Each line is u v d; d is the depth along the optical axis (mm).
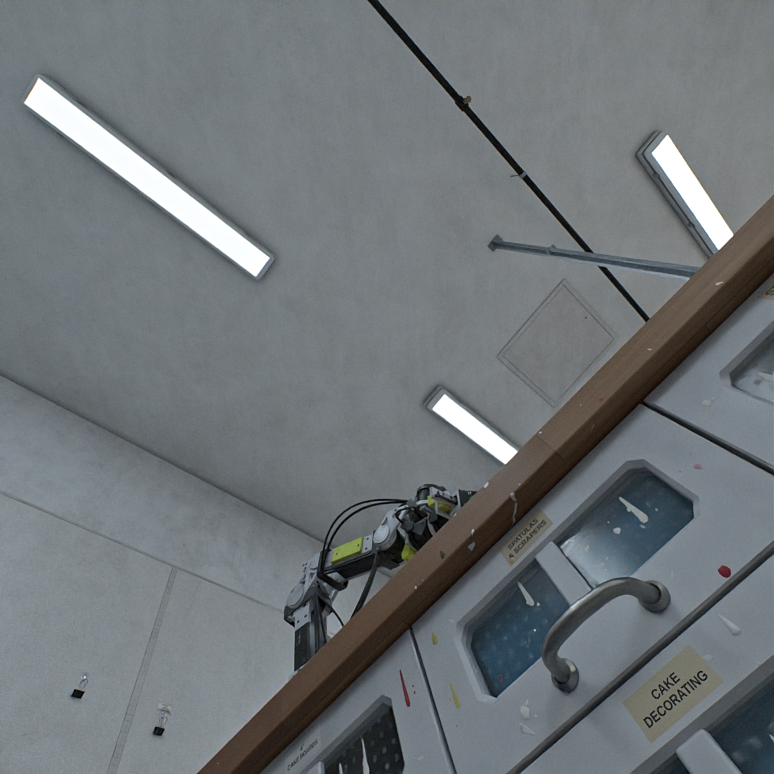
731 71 2632
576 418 418
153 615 1886
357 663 456
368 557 942
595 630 319
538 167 2601
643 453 374
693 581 292
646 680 279
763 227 391
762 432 316
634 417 402
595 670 303
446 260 2686
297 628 893
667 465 353
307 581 970
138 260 2350
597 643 313
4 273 2248
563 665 306
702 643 270
